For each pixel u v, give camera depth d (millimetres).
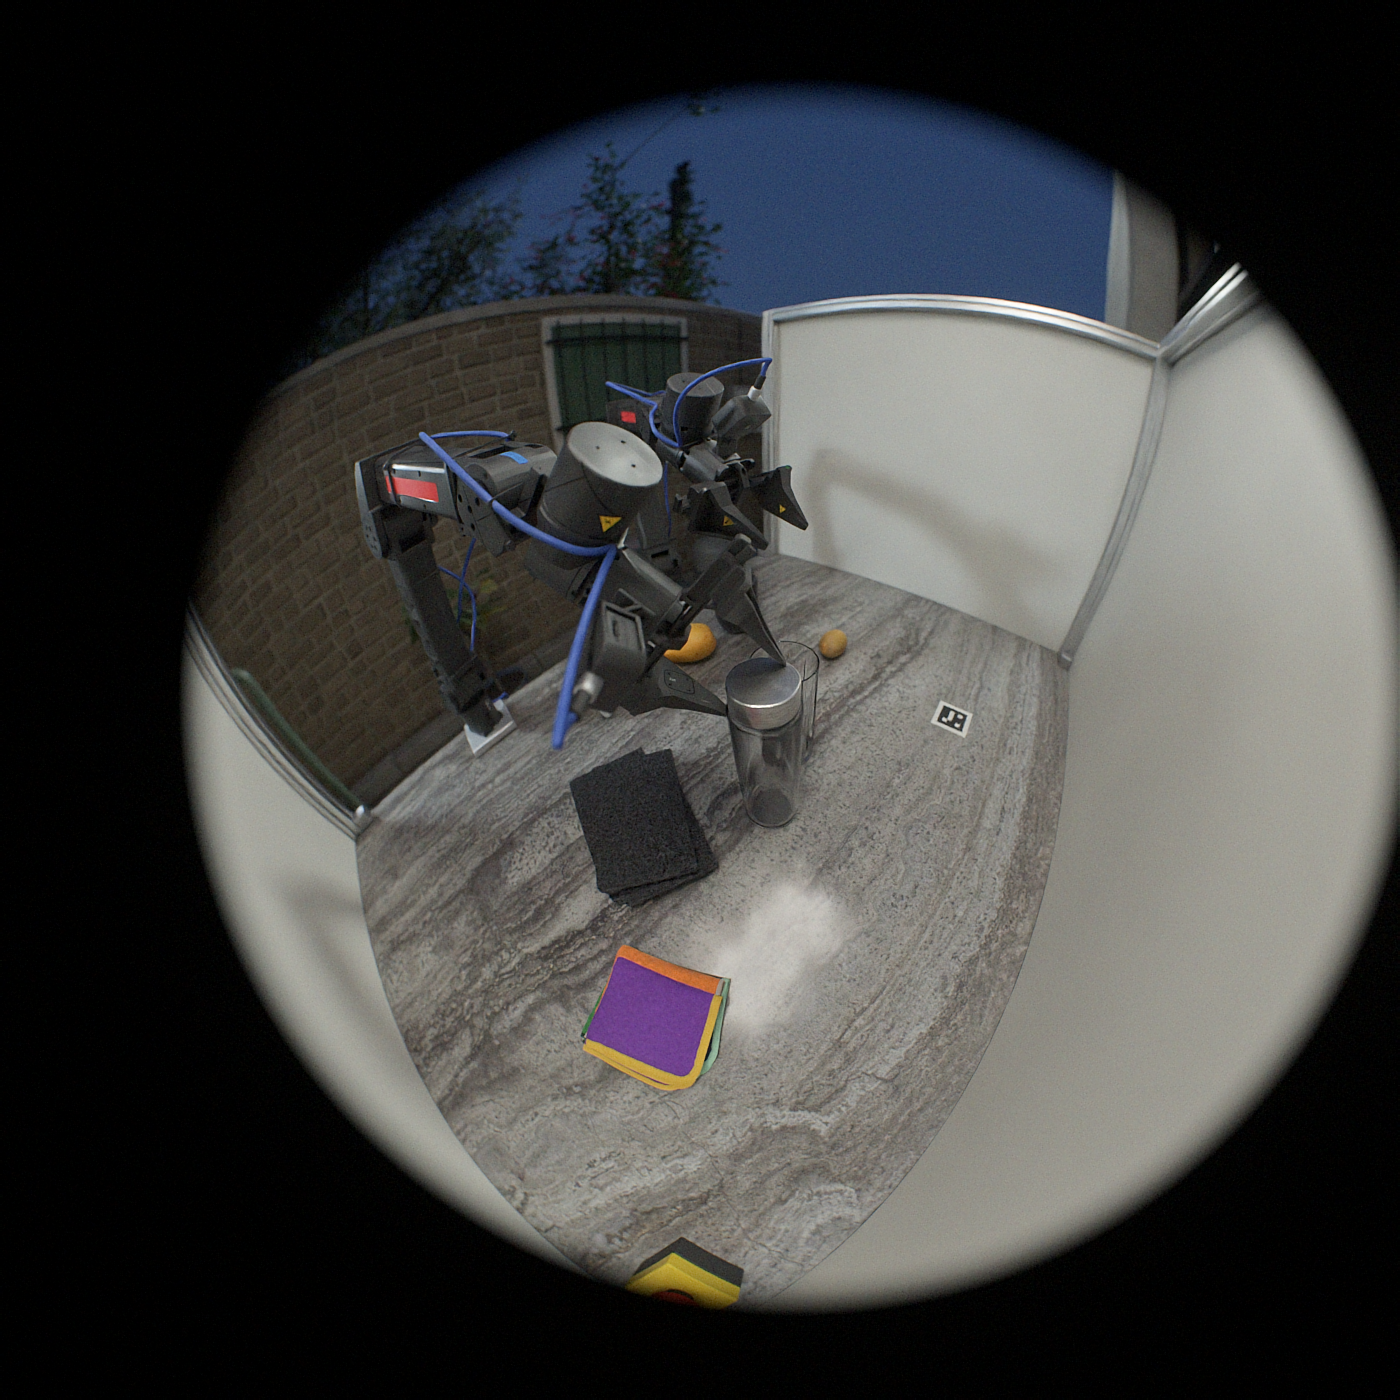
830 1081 189
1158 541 296
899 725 505
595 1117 133
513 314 685
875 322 458
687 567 2590
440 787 371
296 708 568
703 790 418
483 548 1312
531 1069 151
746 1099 173
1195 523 198
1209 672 161
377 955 159
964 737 488
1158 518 298
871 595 805
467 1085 105
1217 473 144
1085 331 249
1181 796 157
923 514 693
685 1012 214
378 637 958
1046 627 658
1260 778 83
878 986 257
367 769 1026
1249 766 95
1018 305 284
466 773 399
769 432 739
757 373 2050
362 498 135
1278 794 65
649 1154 115
